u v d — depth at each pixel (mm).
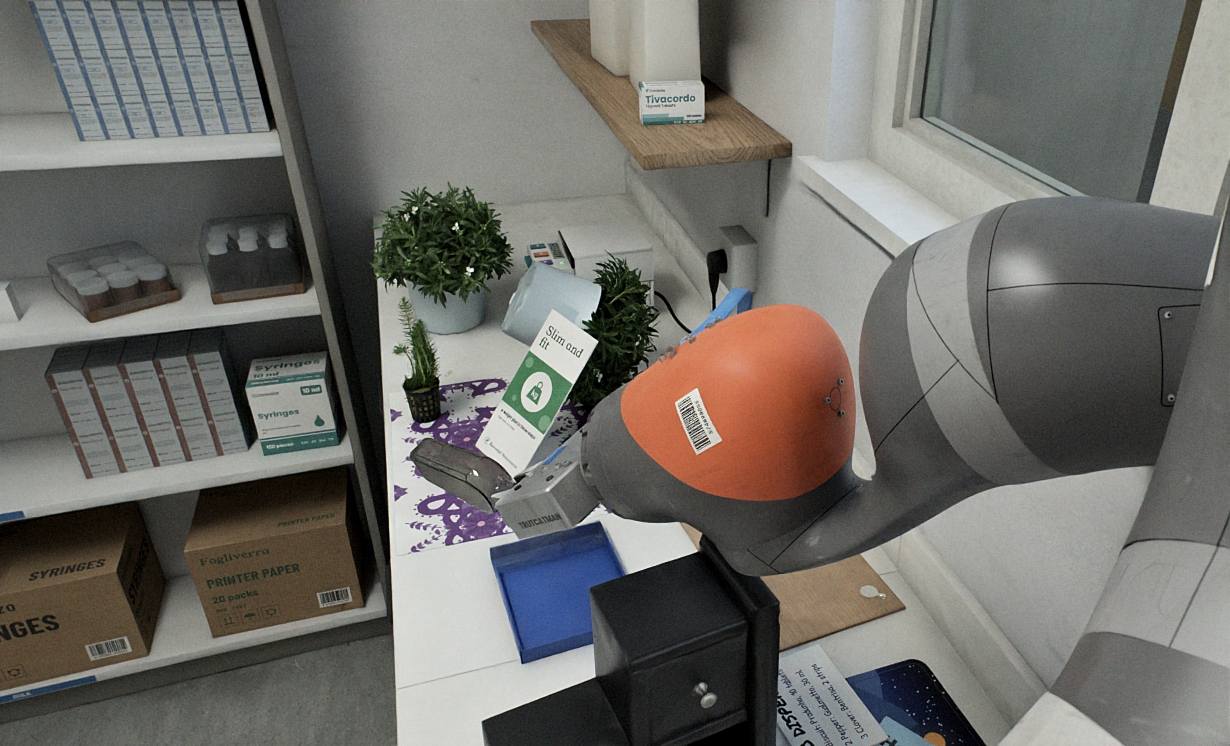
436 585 1070
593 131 2112
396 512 1178
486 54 1967
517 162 2091
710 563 782
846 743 889
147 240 1915
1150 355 401
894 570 1102
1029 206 443
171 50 1610
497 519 1169
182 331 2018
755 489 558
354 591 2168
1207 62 669
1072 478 787
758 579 739
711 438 550
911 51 1064
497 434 1267
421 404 1331
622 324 1271
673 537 1145
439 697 936
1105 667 285
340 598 2166
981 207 952
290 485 2189
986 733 910
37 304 1786
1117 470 733
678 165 1205
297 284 1833
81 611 1975
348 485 2217
